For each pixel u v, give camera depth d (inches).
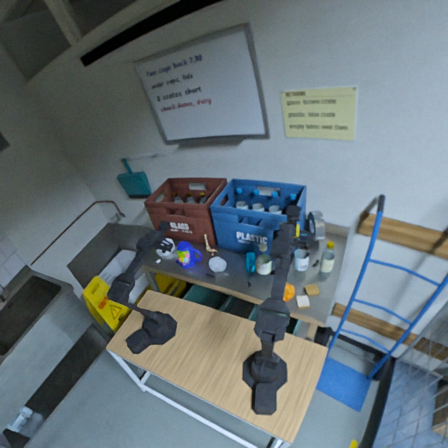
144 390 76.66
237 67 25.02
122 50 32.93
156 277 89.79
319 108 22.24
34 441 86.93
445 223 18.07
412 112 13.39
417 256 24.94
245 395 38.36
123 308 89.13
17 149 62.69
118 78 39.61
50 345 69.21
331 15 11.83
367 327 43.80
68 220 83.94
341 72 16.23
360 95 16.72
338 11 11.07
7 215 70.00
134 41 29.09
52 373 90.08
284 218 32.40
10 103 54.55
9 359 62.02
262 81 24.80
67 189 78.66
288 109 25.83
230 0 16.39
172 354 49.64
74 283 96.33
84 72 41.91
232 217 40.22
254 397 37.09
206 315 50.53
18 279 80.30
